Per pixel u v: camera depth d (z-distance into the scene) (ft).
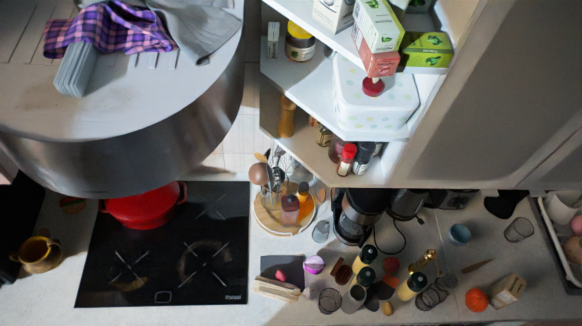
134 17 2.898
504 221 5.768
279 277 4.867
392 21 2.302
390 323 4.856
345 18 2.587
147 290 4.744
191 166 3.050
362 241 4.913
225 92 2.920
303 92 3.347
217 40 2.925
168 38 2.782
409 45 2.475
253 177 4.576
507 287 4.721
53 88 2.548
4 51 2.674
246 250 5.129
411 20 2.812
